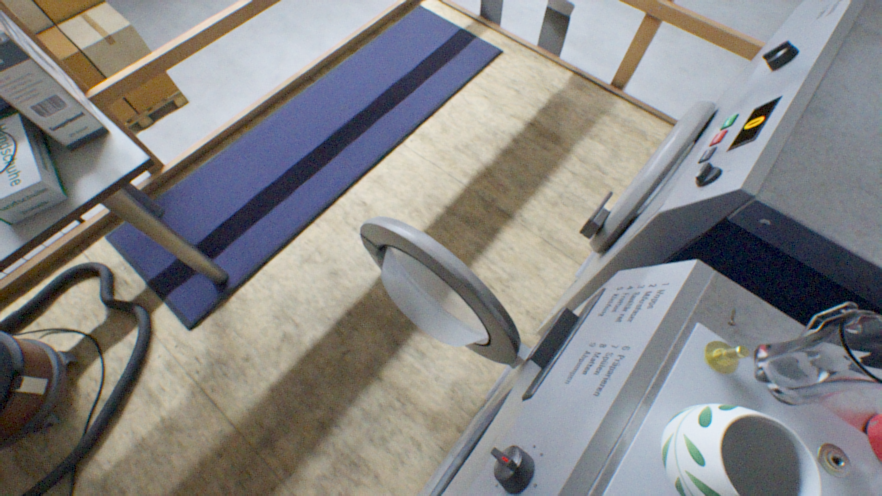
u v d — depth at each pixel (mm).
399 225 885
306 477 1248
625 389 409
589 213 1679
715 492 301
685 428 337
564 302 1151
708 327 438
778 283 590
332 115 1908
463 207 1689
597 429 393
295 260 1577
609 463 380
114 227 1639
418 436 1301
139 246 1591
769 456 346
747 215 541
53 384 1238
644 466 376
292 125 1879
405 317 1477
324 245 1607
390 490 1233
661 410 398
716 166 612
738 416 311
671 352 426
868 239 488
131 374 1354
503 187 1736
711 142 680
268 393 1357
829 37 654
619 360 443
